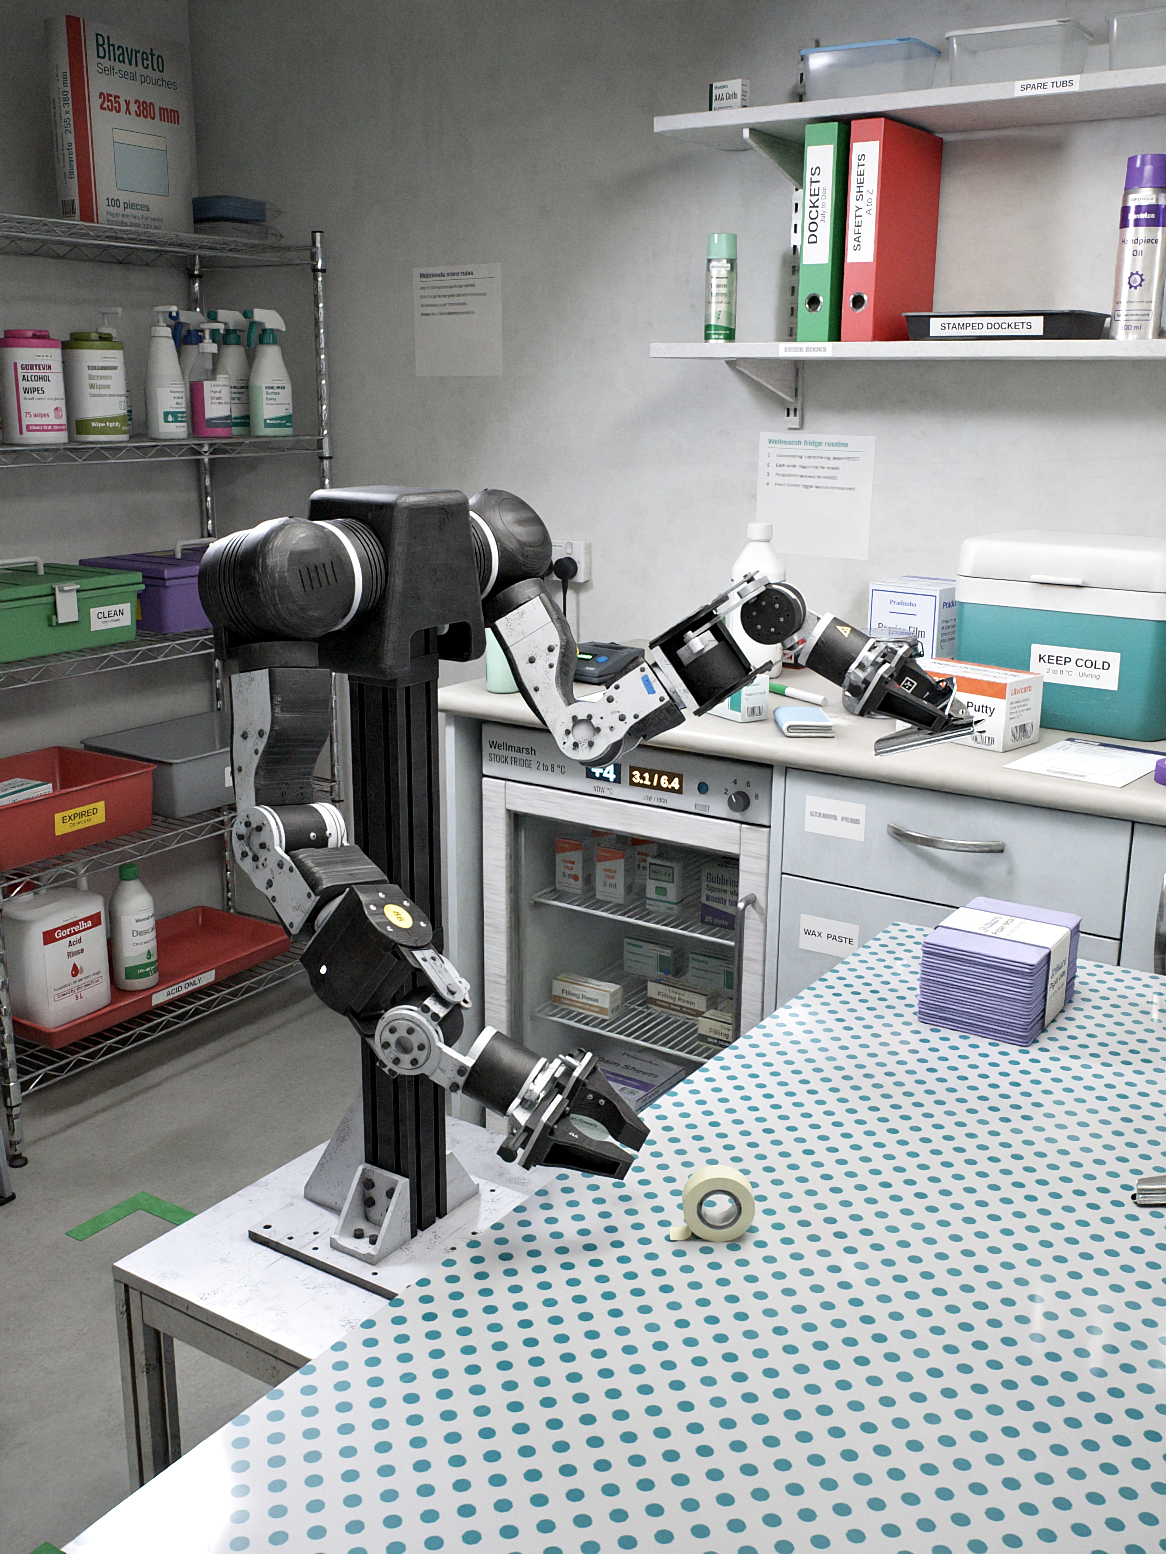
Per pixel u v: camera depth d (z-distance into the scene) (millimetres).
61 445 2521
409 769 1460
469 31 2721
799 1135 1330
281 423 2990
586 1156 1153
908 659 1488
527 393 2814
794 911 2060
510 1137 1162
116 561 2913
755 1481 911
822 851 2017
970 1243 1165
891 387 2429
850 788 1975
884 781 1935
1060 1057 1489
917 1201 1224
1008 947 1528
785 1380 1003
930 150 2251
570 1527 873
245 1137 2775
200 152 3134
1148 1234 1179
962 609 2119
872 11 2322
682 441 2656
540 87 2666
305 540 1269
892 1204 1220
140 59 2708
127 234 2678
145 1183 2613
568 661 1518
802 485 2546
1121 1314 1077
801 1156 1294
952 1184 1251
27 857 2640
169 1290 1494
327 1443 940
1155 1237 1175
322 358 2997
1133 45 2133
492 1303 1085
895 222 2192
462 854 2390
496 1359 1022
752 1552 855
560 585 2863
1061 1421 966
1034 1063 1475
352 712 1458
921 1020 1567
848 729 2070
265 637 1300
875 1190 1241
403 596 1362
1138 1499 899
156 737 3195
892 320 2233
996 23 2227
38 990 2797
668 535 2711
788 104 2177
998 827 1874
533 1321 1064
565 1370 1012
